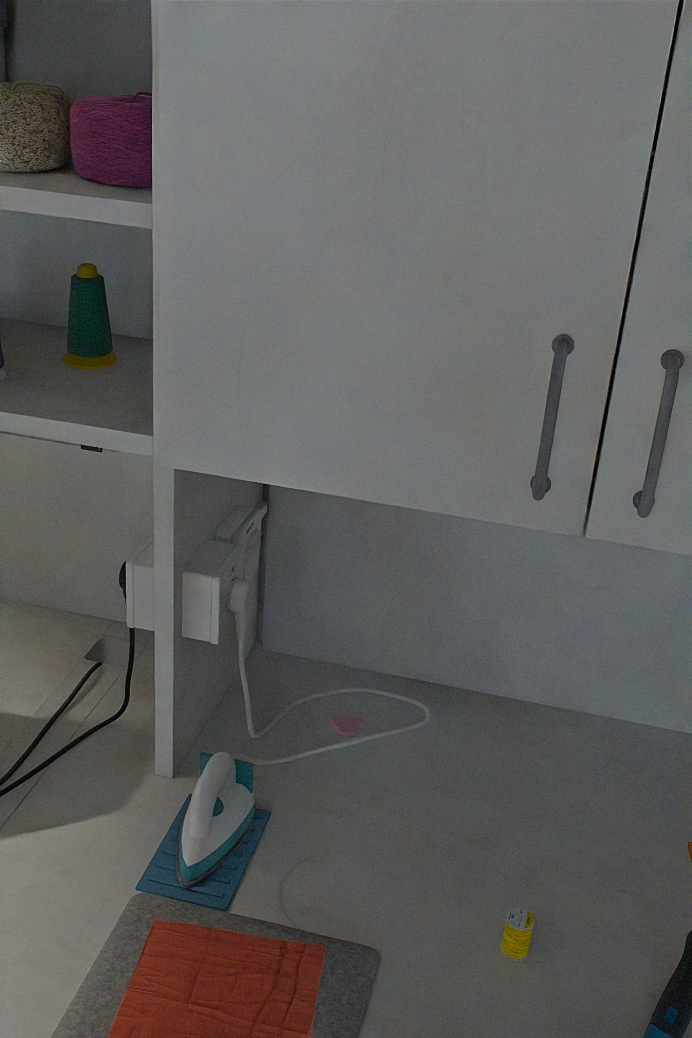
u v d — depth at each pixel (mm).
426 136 902
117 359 1293
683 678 1394
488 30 859
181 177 963
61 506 1508
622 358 938
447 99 887
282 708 1409
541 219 907
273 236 966
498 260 929
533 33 853
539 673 1440
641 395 947
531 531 1361
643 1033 1009
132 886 1123
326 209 945
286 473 1057
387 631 1468
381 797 1271
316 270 969
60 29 1246
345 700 1434
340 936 1084
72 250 1351
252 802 1203
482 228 921
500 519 1024
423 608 1441
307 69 902
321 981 1020
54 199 1022
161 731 1248
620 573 1356
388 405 1004
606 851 1218
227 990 1002
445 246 934
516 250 922
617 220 894
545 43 854
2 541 1555
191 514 1181
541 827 1245
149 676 1451
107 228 1329
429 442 1010
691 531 986
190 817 1126
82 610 1571
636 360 936
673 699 1410
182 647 1227
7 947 1044
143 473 1456
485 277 937
